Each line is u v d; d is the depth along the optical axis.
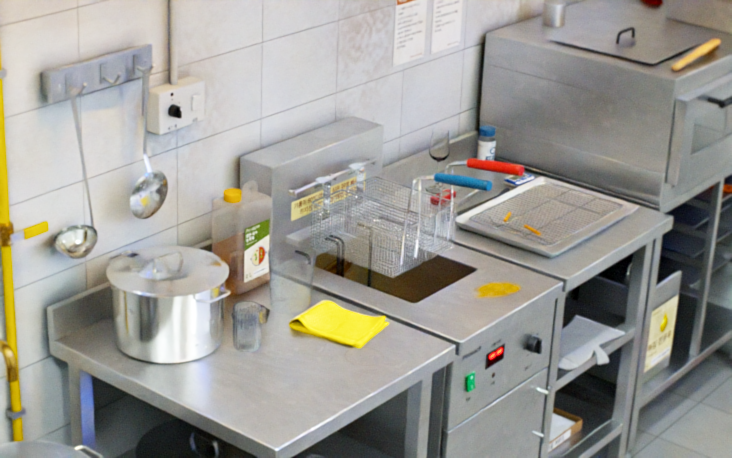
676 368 4.725
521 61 4.385
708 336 4.940
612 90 4.210
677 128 4.121
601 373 4.636
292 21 3.760
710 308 5.139
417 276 3.936
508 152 4.512
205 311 3.259
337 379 3.237
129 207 3.488
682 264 4.969
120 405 3.658
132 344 3.275
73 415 3.445
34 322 3.351
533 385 3.806
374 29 4.038
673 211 4.869
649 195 4.230
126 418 3.689
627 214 4.122
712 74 4.249
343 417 3.117
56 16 3.148
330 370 3.273
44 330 3.382
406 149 4.320
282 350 3.353
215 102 3.620
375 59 4.080
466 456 3.631
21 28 3.082
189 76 3.516
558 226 3.990
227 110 3.663
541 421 3.903
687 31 4.542
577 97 4.294
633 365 4.330
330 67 3.934
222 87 3.624
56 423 3.498
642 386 4.611
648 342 4.546
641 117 4.173
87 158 3.338
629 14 4.705
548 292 3.685
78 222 3.372
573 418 4.370
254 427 3.040
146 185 3.380
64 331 3.377
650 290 4.349
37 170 3.230
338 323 3.472
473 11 4.392
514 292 3.668
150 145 3.485
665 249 4.808
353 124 3.966
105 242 3.458
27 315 3.328
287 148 3.780
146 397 3.192
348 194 3.931
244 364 3.287
